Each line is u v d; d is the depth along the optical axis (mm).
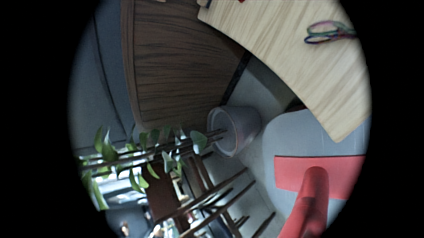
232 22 220
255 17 170
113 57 285
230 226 545
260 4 154
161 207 443
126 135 585
